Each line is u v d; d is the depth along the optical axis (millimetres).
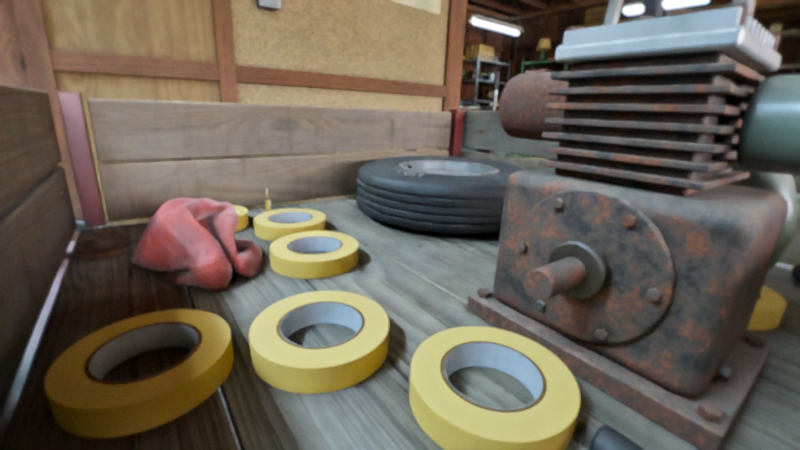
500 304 402
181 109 691
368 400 286
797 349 367
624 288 281
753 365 310
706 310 244
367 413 274
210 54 1360
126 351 317
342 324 386
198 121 714
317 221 660
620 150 293
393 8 1758
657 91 257
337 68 1670
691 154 254
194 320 339
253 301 427
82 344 297
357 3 1646
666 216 256
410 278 504
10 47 1056
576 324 318
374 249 608
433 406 250
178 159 723
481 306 405
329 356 298
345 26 1641
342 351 304
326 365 287
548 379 280
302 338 362
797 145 229
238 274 495
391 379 310
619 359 298
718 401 268
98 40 1161
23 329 313
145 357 323
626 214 268
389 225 738
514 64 7414
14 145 370
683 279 252
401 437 254
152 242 471
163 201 713
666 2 4427
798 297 488
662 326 268
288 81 1539
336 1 1588
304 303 378
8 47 1053
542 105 396
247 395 286
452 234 696
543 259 336
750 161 256
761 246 249
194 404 271
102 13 1150
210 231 502
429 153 1091
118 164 655
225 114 739
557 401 258
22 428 244
